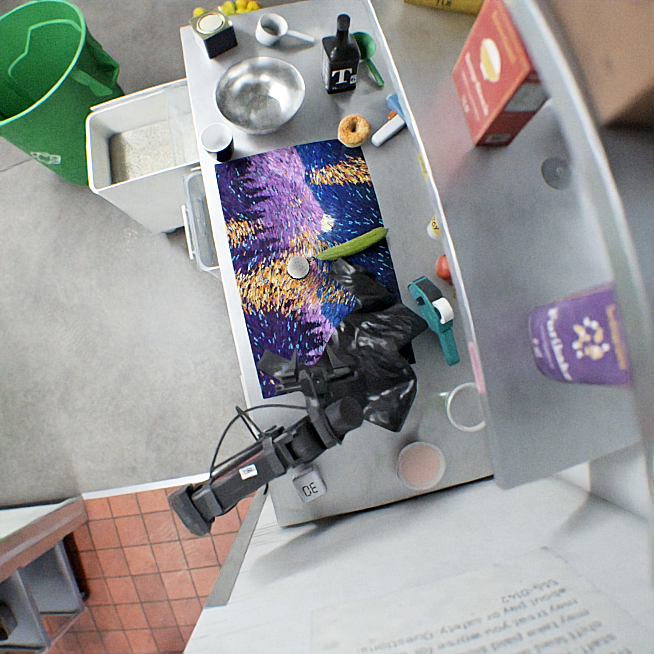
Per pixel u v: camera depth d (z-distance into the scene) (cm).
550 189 62.9
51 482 198.0
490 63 50.4
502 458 60.8
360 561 83.1
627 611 43.6
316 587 75.8
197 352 201.5
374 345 106.2
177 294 202.9
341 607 66.5
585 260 62.3
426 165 63.3
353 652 53.3
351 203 113.4
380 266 112.6
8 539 135.6
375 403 109.6
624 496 70.5
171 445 199.2
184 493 73.0
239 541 107.6
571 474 90.7
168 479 198.4
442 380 111.2
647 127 26.5
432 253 112.9
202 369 201.1
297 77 107.1
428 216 113.4
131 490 197.9
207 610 73.1
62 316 202.3
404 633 55.2
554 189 62.9
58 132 150.8
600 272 62.2
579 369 51.2
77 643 193.0
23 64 157.1
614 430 61.0
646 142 26.4
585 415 61.1
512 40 43.6
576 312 49.6
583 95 26.6
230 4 205.0
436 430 110.6
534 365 61.5
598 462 78.8
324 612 65.9
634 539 59.2
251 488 75.9
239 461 89.3
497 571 64.8
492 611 54.4
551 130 63.5
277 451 78.1
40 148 156.2
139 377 200.8
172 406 200.2
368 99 115.2
